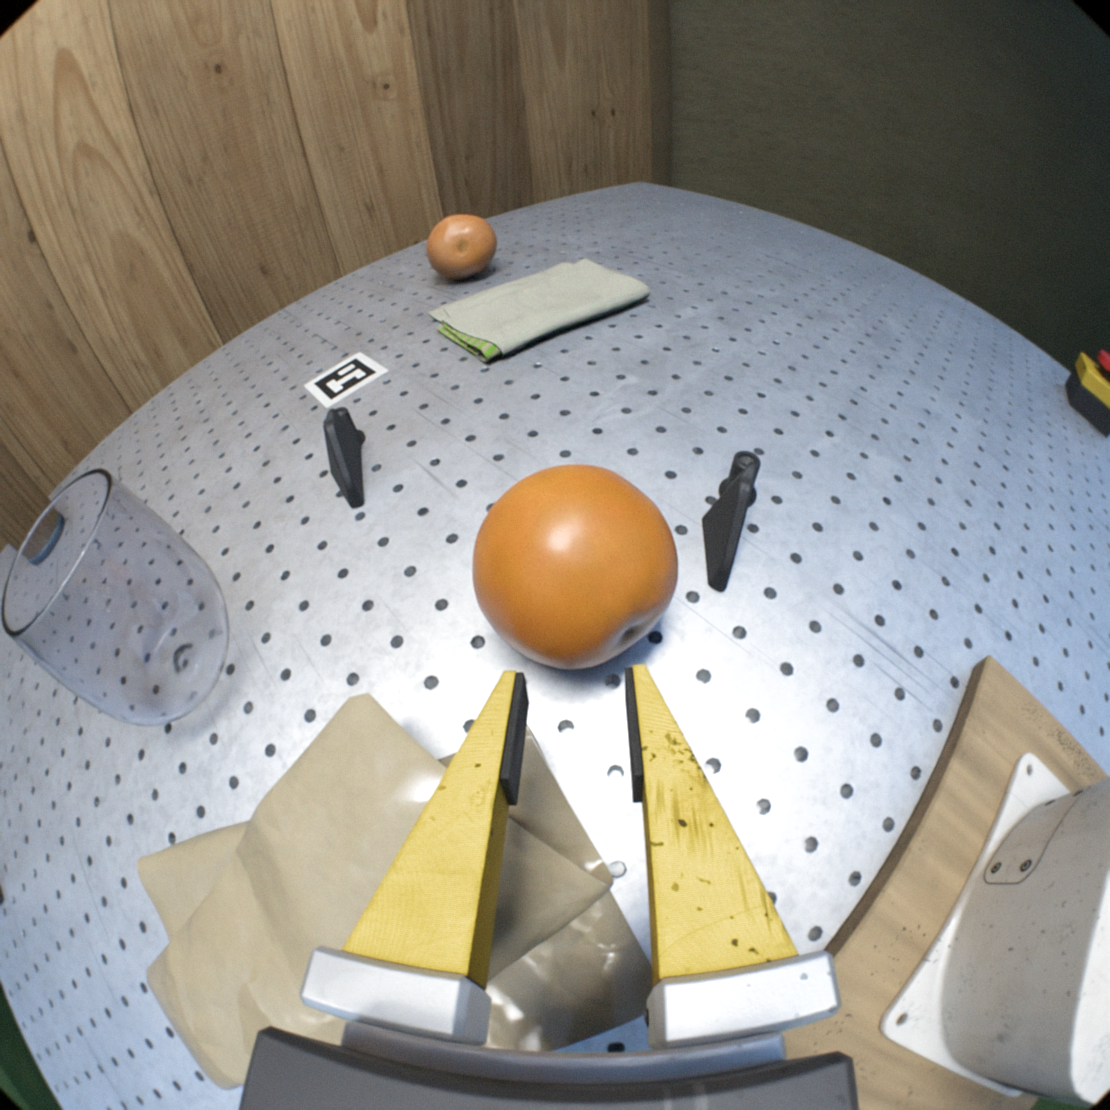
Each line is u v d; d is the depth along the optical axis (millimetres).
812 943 113
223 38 193
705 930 56
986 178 526
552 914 116
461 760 92
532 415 272
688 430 257
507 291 366
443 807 82
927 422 258
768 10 414
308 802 125
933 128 496
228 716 177
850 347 311
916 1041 66
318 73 319
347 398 304
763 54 521
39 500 240
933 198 650
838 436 250
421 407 290
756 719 171
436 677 187
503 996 113
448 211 616
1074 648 153
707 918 57
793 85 564
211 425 314
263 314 520
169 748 167
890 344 318
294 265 507
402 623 200
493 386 293
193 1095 61
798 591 195
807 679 172
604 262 411
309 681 187
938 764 139
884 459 238
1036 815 93
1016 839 92
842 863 129
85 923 104
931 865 110
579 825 140
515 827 127
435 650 192
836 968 97
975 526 206
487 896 70
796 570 201
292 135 368
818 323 333
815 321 335
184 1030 76
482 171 599
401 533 229
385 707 179
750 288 371
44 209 183
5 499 200
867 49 404
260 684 186
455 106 480
